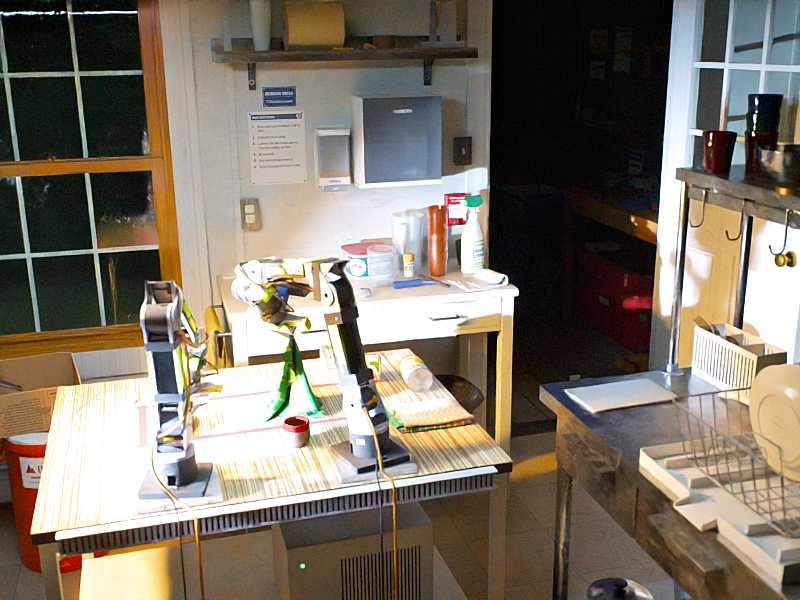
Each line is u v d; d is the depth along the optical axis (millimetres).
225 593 2558
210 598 2536
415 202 3640
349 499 1995
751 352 2210
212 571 2664
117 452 2196
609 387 2272
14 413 2931
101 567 2692
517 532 3279
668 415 2112
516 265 6480
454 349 3865
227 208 3445
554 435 4068
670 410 2140
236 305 3098
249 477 2062
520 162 7498
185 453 1963
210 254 3475
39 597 2934
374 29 3412
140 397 2532
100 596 2551
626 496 1916
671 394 2220
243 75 3330
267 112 3386
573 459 2158
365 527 2355
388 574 2367
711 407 2154
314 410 2376
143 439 2265
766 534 1589
